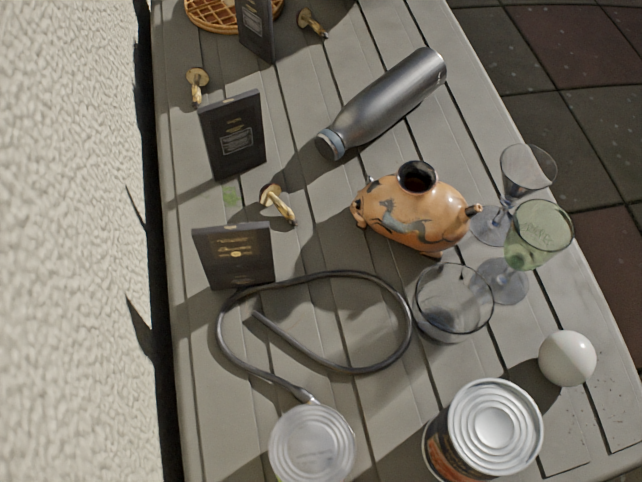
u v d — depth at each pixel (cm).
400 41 88.5
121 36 75.1
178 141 75.6
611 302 127.2
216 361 59.3
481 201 72.0
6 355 26.2
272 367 59.5
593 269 131.8
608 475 54.2
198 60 84.5
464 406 46.2
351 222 69.5
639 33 186.4
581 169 148.6
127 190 63.9
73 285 39.3
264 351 60.4
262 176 72.9
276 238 67.8
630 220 140.2
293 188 72.4
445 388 58.6
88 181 47.8
